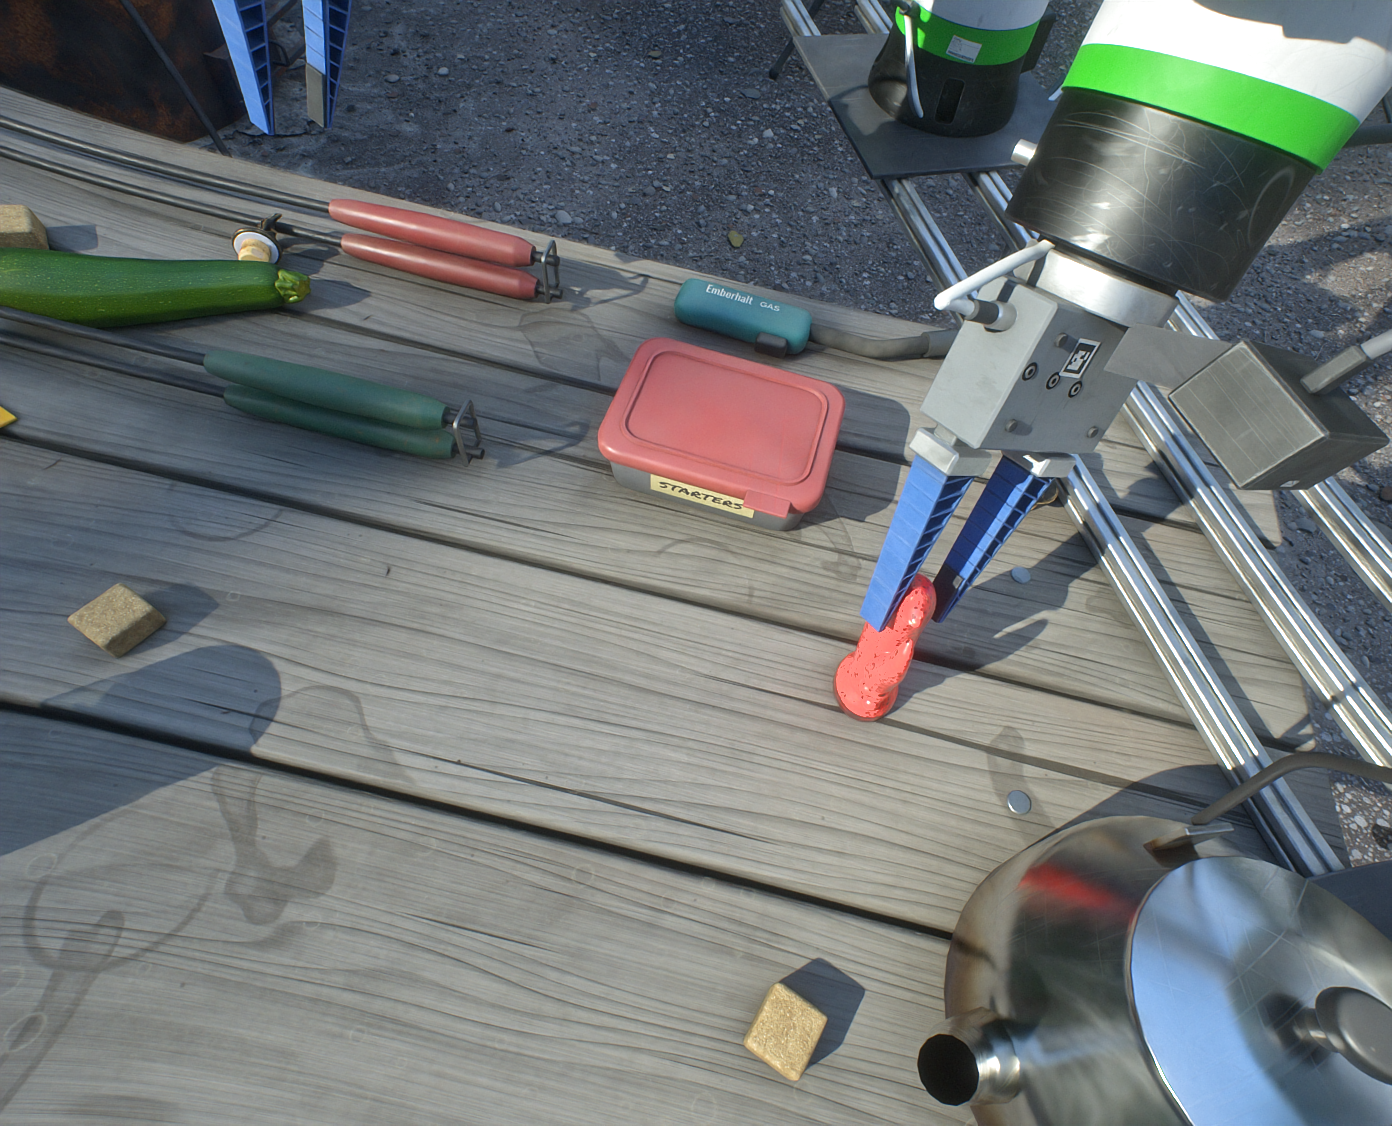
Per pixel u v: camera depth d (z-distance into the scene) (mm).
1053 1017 344
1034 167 343
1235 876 346
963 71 787
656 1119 390
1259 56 282
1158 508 628
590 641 518
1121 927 344
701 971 425
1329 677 541
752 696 510
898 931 446
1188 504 627
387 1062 392
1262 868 351
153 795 444
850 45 908
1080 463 617
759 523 571
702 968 426
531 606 528
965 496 615
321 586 520
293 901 424
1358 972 326
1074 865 383
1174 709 537
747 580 555
